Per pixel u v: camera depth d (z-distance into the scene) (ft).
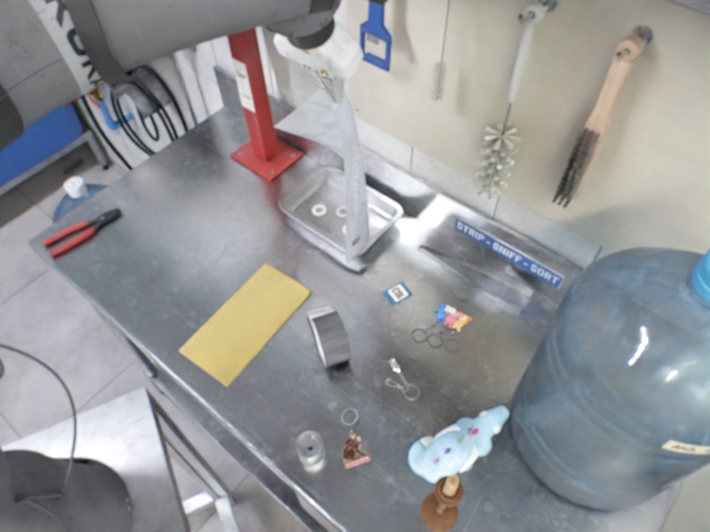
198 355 3.448
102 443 3.252
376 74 3.354
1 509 2.016
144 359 5.626
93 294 3.756
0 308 7.011
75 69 1.317
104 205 4.225
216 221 4.105
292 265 3.856
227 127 4.710
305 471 3.045
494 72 2.785
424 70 3.082
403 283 3.738
